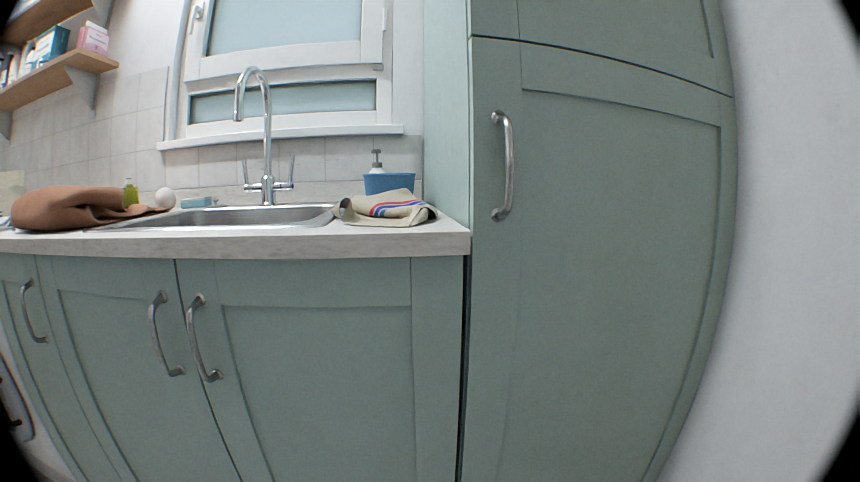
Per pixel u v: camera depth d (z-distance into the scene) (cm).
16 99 59.6
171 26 80.6
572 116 42.7
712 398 50.5
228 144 90.2
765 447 32.3
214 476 43.2
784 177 36.9
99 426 38.6
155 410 40.7
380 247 38.3
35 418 35.9
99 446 39.1
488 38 39.0
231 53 88.6
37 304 33.5
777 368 35.4
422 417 45.6
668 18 42.5
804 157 31.9
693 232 48.8
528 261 44.9
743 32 39.4
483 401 46.6
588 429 52.1
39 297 33.5
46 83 62.7
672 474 55.6
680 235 48.4
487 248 43.0
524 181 43.1
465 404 46.9
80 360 37.3
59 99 74.5
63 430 37.8
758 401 37.9
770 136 39.0
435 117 72.0
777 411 32.5
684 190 47.2
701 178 47.5
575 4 40.3
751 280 45.1
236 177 92.1
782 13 28.6
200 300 38.1
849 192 23.0
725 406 46.1
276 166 93.4
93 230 37.4
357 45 94.2
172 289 38.0
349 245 37.9
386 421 45.8
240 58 89.4
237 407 41.7
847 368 20.0
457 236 39.3
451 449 47.4
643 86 42.7
